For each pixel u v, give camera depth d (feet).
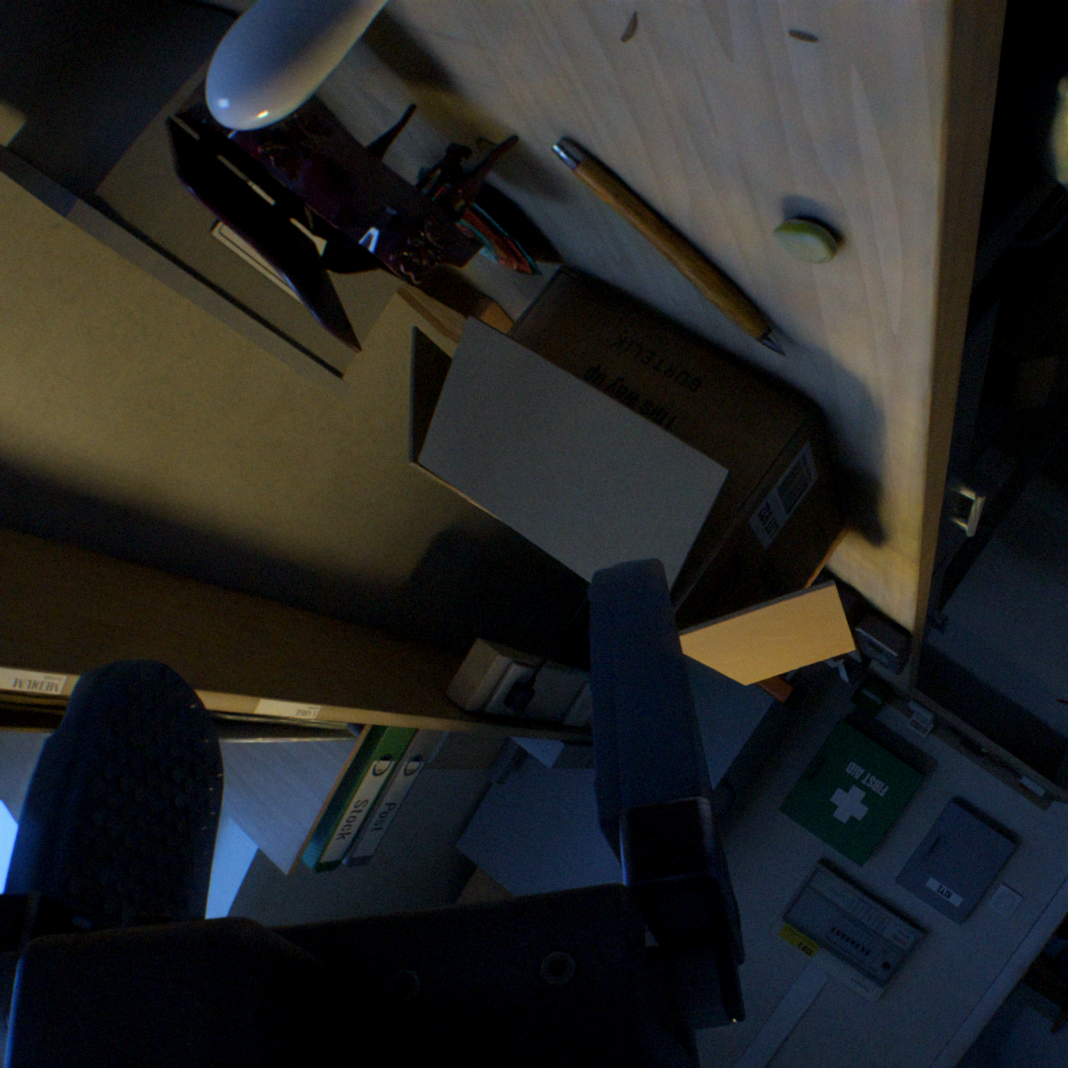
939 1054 8.161
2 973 0.240
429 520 3.660
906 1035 8.222
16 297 1.337
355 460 2.971
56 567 1.696
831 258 0.847
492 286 1.964
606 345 1.461
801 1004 8.205
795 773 8.410
